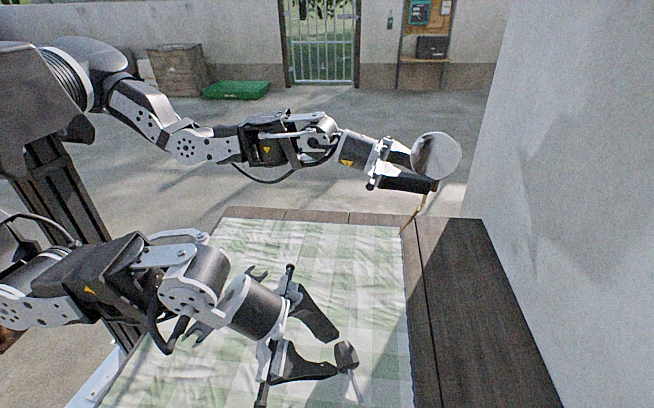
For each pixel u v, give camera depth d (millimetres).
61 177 510
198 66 4602
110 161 2984
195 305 312
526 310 498
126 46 4884
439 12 4114
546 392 409
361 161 509
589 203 369
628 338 306
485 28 4174
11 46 409
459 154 474
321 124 513
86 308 354
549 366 431
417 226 691
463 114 3760
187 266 312
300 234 679
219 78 4977
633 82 316
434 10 4109
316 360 450
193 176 2703
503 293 539
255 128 518
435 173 494
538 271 470
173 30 4671
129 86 535
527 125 525
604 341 336
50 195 497
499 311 510
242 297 334
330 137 514
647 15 303
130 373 443
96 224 586
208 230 2098
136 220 2211
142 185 2603
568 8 429
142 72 4737
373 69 4623
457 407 397
